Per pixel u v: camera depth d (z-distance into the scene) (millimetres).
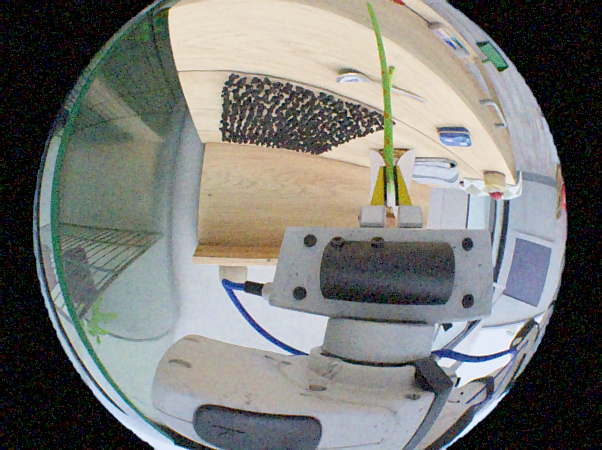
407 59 116
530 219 1392
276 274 99
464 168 395
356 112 244
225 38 111
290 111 266
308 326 722
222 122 317
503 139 257
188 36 92
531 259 1310
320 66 163
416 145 350
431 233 79
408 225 94
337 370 58
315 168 615
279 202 592
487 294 55
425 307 67
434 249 67
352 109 238
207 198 520
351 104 223
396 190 109
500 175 298
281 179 584
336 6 87
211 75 176
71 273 160
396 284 67
